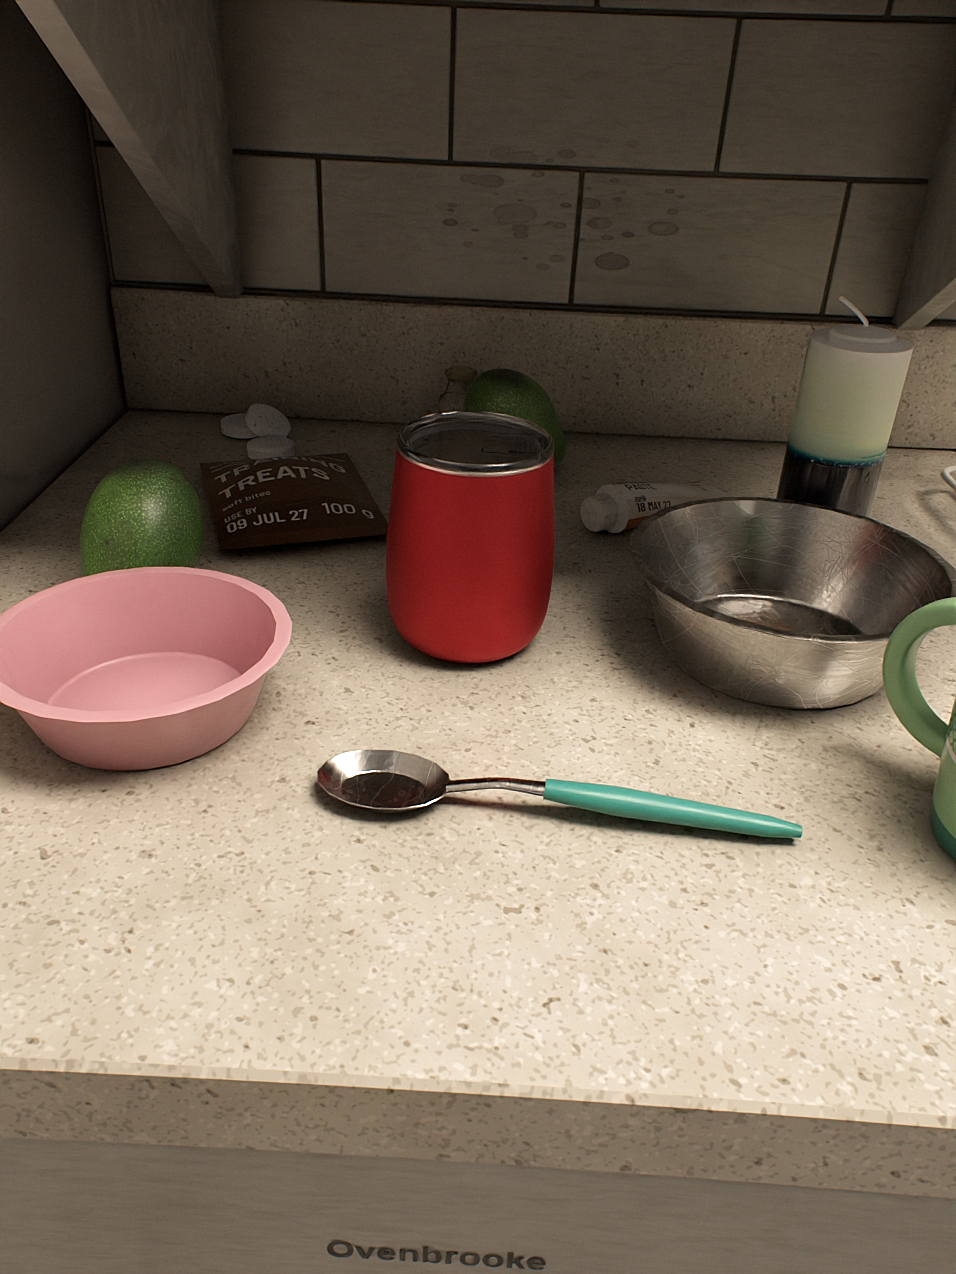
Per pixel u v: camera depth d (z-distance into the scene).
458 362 0.840
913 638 0.446
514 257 0.808
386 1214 0.407
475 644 0.524
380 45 0.740
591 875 0.411
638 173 0.776
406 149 0.773
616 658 0.556
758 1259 0.411
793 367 0.832
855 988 0.368
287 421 0.829
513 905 0.396
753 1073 0.337
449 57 0.742
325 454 0.780
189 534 0.556
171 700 0.502
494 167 0.777
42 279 0.716
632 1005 0.358
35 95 0.696
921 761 0.487
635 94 0.749
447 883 0.404
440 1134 0.340
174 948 0.372
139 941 0.374
